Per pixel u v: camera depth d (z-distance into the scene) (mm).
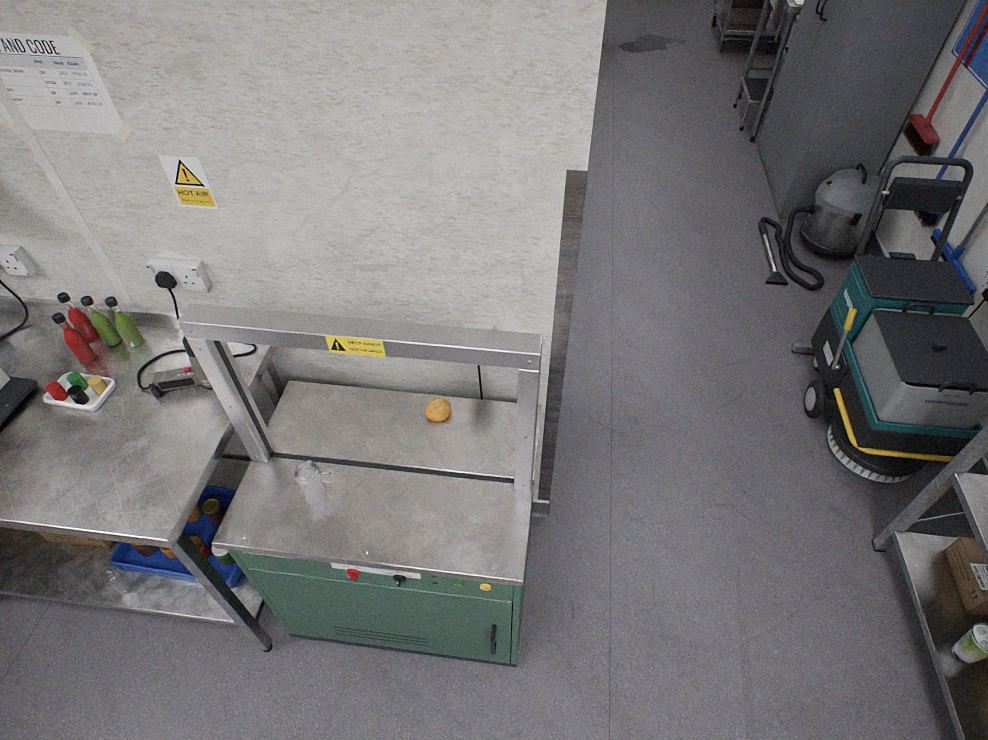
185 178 1472
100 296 1824
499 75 1200
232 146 1392
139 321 1852
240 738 1915
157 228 1601
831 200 3309
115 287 1785
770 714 1959
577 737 1916
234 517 1543
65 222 1626
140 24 1216
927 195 2394
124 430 1602
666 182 4092
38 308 1867
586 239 3665
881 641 2109
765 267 3485
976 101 2758
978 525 1800
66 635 2126
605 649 2093
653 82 5145
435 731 1928
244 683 2022
